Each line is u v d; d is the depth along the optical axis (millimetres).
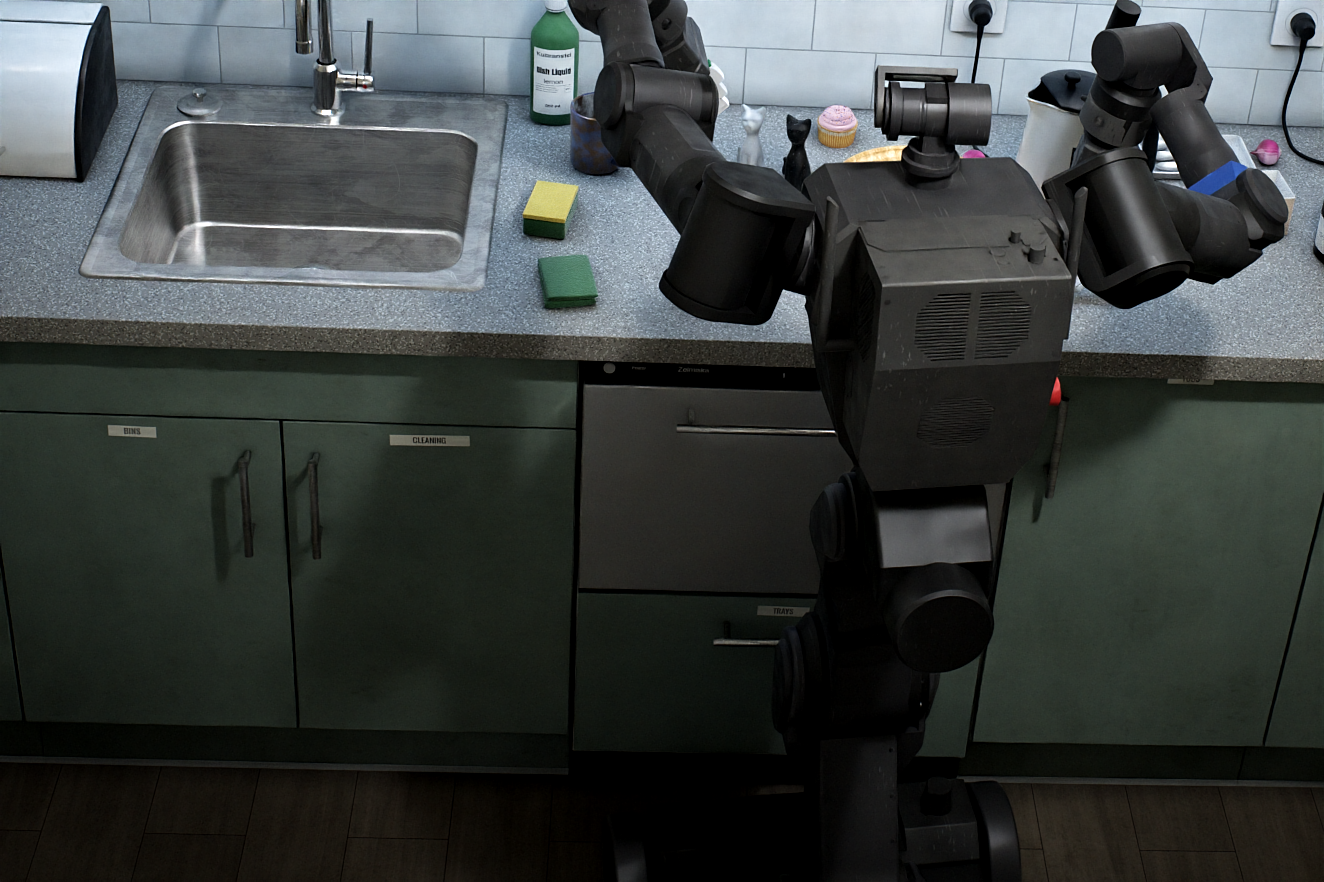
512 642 3182
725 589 3141
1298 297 3061
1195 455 3061
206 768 3365
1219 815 3422
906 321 2198
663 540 3092
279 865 3216
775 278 2332
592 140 3180
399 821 3303
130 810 3284
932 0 3342
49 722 3313
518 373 2945
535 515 3067
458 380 2947
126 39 3320
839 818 2803
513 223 3088
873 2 3340
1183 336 2961
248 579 3104
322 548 3081
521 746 3375
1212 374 2942
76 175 3104
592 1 2672
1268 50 3408
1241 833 3393
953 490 2410
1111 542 3133
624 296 2954
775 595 3160
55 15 3169
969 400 2272
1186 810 3427
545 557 3105
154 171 3178
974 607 2350
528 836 3295
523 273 2984
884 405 2255
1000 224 2295
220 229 3326
